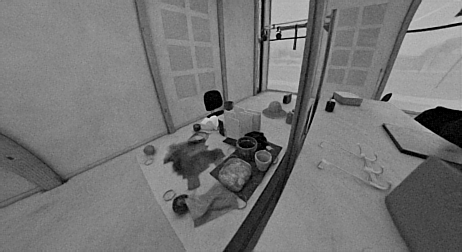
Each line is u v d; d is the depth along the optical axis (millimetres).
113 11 1373
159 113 2228
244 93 4394
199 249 384
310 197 432
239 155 843
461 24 2103
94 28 1280
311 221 357
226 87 3427
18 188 1108
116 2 1368
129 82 1742
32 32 983
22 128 1045
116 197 1184
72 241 828
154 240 869
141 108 1962
